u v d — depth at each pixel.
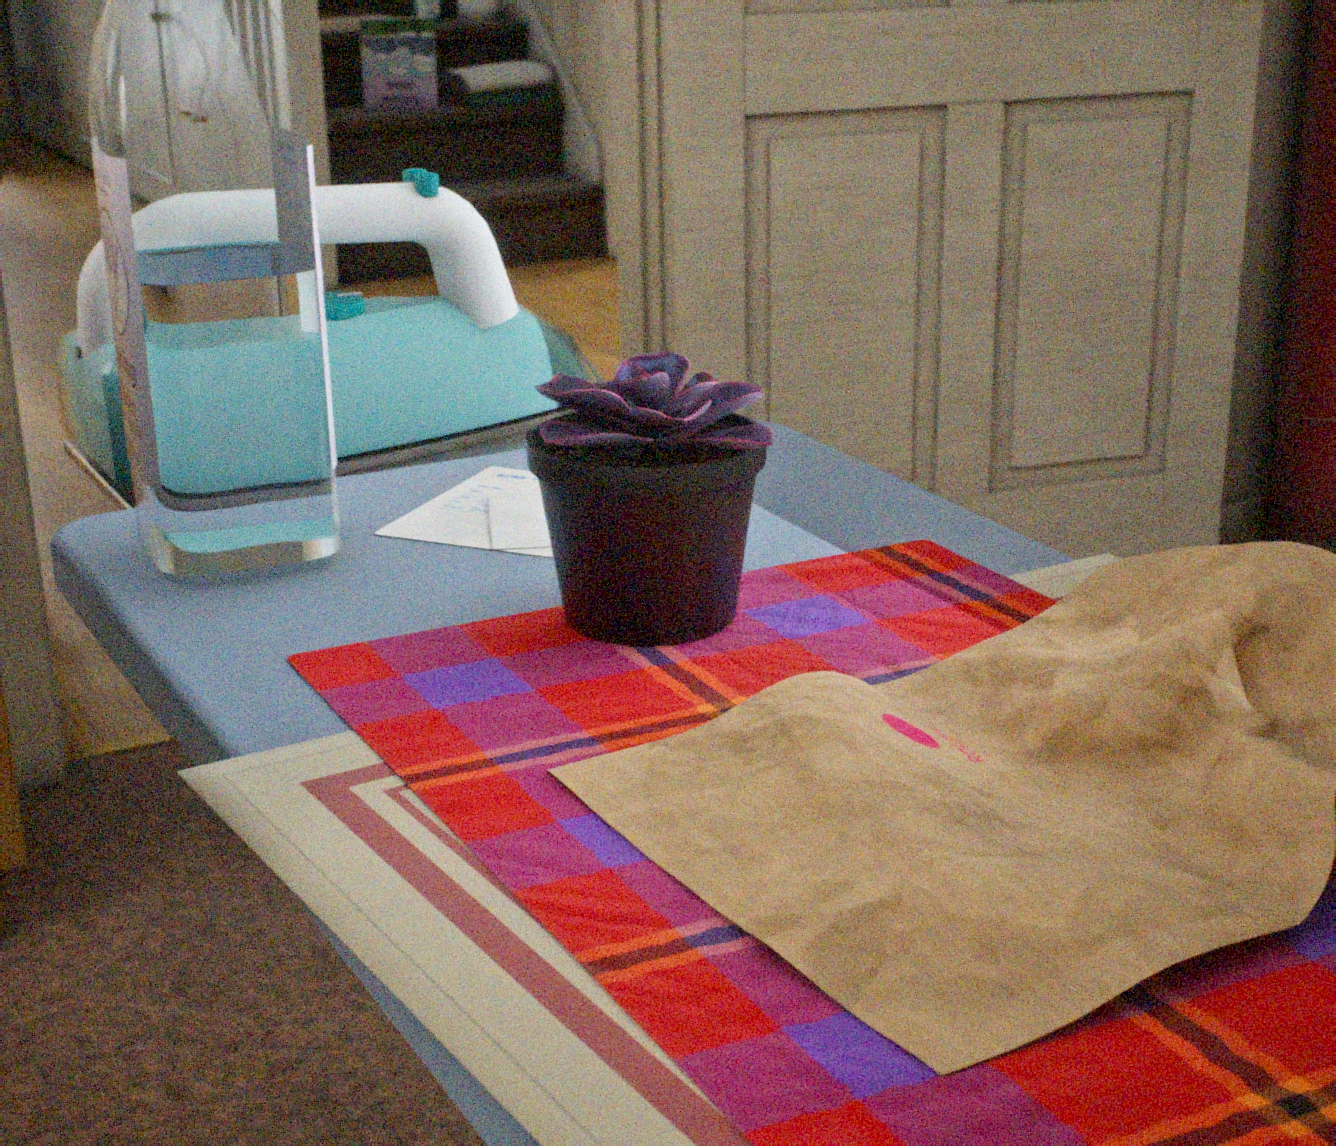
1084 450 3.071
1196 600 0.714
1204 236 3.001
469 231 1.100
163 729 2.825
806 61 2.742
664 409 0.800
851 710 0.699
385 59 5.636
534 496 0.991
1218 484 3.154
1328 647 0.691
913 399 2.962
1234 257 3.027
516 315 1.139
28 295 5.377
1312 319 3.239
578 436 0.770
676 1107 0.525
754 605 0.851
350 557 0.915
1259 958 0.587
